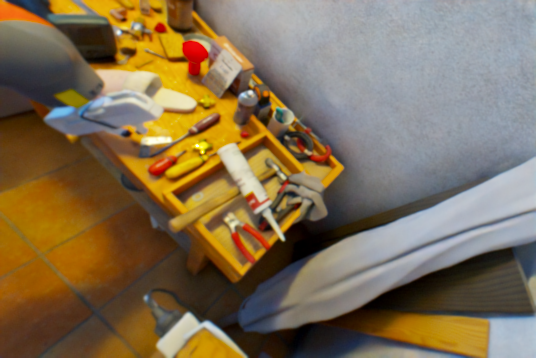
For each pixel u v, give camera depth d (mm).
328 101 882
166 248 1120
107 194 1106
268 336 1156
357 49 726
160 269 1073
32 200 976
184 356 342
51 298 880
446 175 783
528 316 526
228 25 963
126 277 1006
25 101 1066
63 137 1125
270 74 973
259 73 1010
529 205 543
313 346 1071
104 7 778
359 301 694
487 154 678
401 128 781
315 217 766
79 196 1054
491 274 594
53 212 990
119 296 970
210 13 979
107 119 546
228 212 652
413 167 834
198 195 643
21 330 816
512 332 524
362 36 699
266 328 851
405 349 697
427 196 868
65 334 858
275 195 756
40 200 987
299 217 734
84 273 951
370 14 655
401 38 644
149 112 559
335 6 693
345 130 913
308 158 952
